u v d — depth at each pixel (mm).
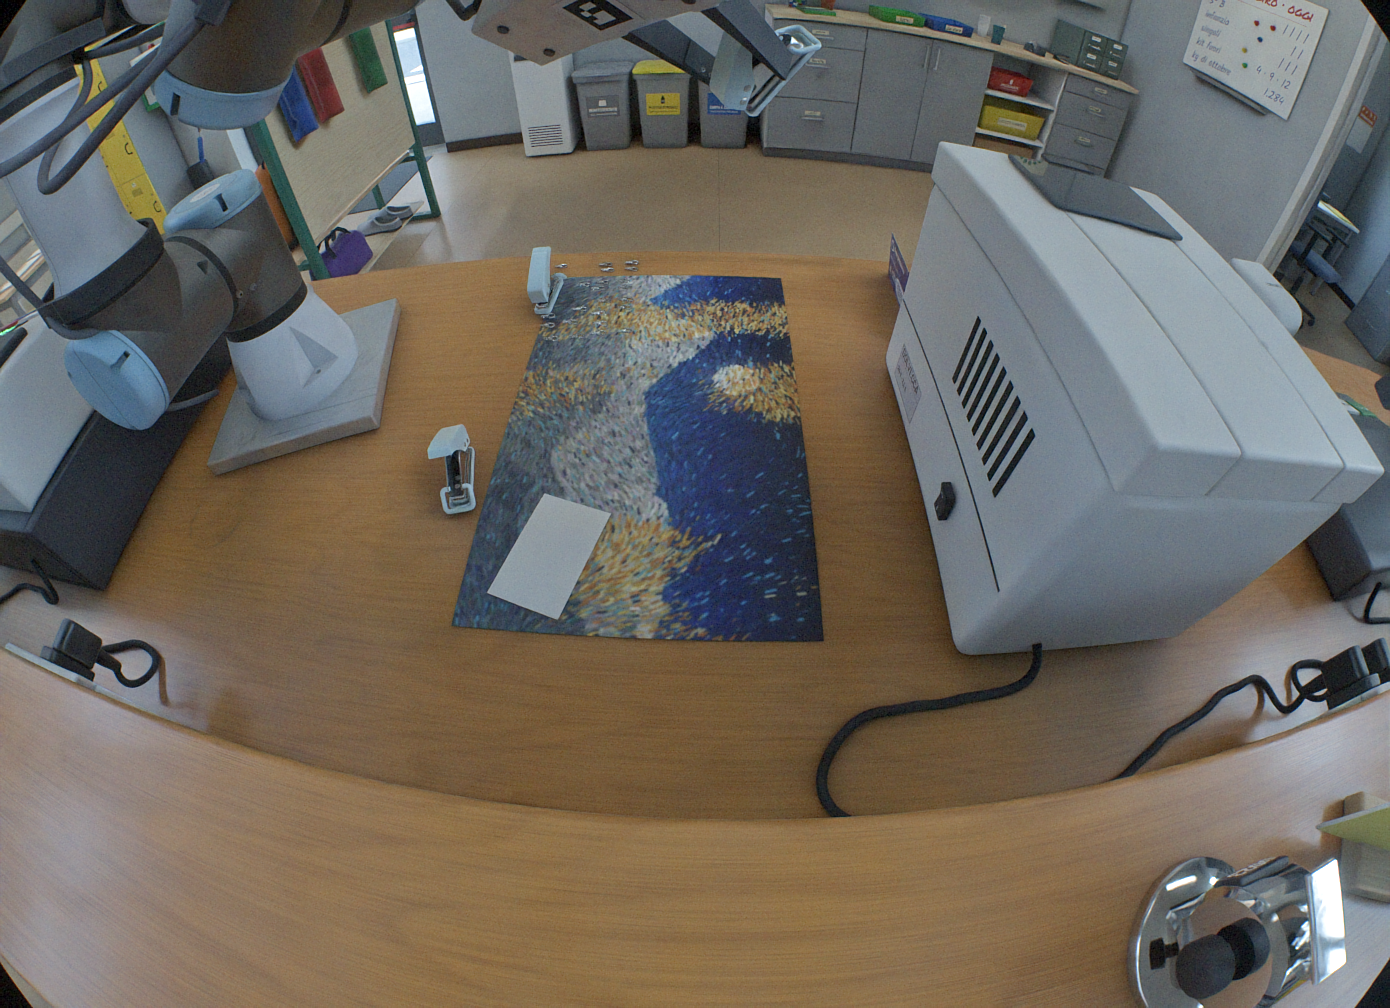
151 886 111
